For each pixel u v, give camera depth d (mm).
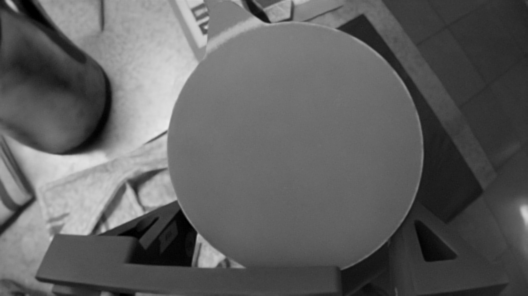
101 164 412
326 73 102
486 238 1275
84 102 375
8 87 267
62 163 435
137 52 454
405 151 100
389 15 464
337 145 104
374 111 100
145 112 444
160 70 451
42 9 354
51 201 424
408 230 109
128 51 454
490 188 1299
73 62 348
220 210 114
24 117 307
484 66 1360
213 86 110
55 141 371
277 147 108
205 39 451
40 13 353
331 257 109
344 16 463
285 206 109
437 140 444
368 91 100
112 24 459
